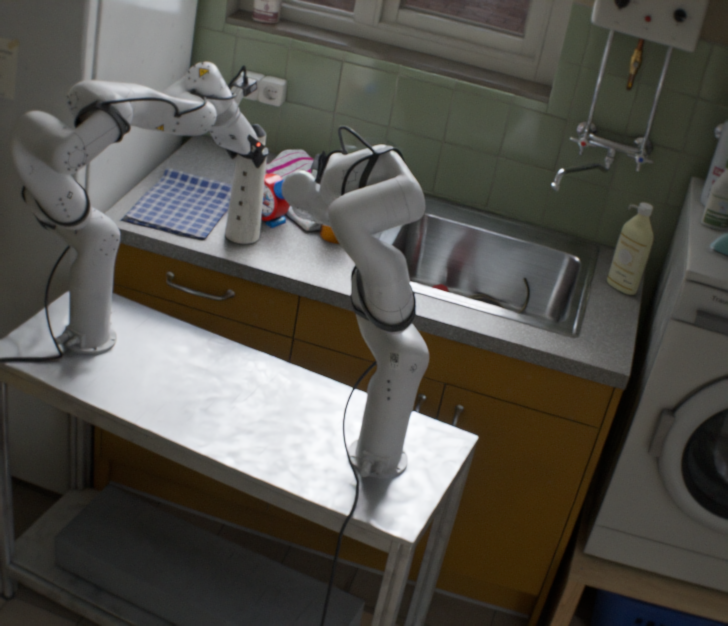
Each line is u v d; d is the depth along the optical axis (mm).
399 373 2153
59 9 2399
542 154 2983
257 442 2310
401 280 2051
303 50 3024
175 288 2781
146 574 2644
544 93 2929
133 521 2791
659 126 2859
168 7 2813
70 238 2350
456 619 3032
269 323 2754
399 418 2224
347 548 3123
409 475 2302
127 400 2351
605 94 2859
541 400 2652
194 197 2874
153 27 2762
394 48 3031
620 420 2924
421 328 2599
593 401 2616
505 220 3063
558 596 2925
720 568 2726
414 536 2149
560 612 2849
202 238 2707
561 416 2658
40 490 3173
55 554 2721
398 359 2137
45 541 2804
